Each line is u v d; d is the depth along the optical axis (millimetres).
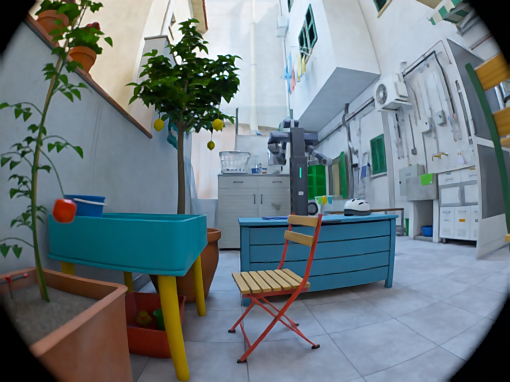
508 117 273
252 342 819
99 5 467
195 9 7324
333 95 5517
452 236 2080
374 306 1048
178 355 551
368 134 5076
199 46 1443
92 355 290
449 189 2193
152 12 3641
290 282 782
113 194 1128
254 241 1259
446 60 2396
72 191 759
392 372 490
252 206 3028
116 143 1153
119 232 569
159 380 519
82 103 791
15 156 442
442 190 2318
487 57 1615
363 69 4251
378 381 468
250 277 858
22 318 252
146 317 867
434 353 504
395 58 3678
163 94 1203
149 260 568
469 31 1767
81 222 562
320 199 6801
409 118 3535
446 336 572
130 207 1350
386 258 1299
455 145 2514
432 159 2859
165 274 568
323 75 4957
